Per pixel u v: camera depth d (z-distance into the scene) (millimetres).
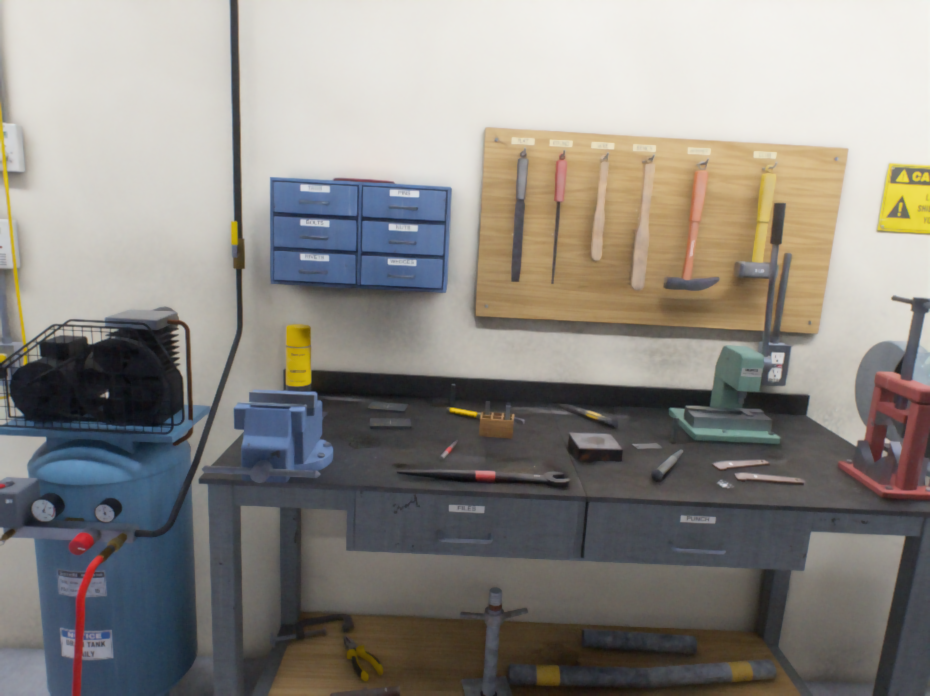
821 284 1842
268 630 2075
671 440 1626
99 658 1587
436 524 1335
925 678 1783
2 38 1710
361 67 1732
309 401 1297
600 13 1710
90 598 1553
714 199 1791
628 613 2074
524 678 1743
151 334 1568
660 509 1332
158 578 1625
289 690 1698
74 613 1561
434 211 1637
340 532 2008
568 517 1334
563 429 1689
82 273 1838
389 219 1651
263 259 1834
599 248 1765
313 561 2027
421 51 1725
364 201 1630
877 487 1386
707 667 1799
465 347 1891
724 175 1778
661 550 1351
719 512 1335
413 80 1740
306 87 1741
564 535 1343
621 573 2045
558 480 1341
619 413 1850
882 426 1477
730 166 1773
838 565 2046
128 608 1587
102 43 1714
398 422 1655
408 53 1726
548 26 1715
